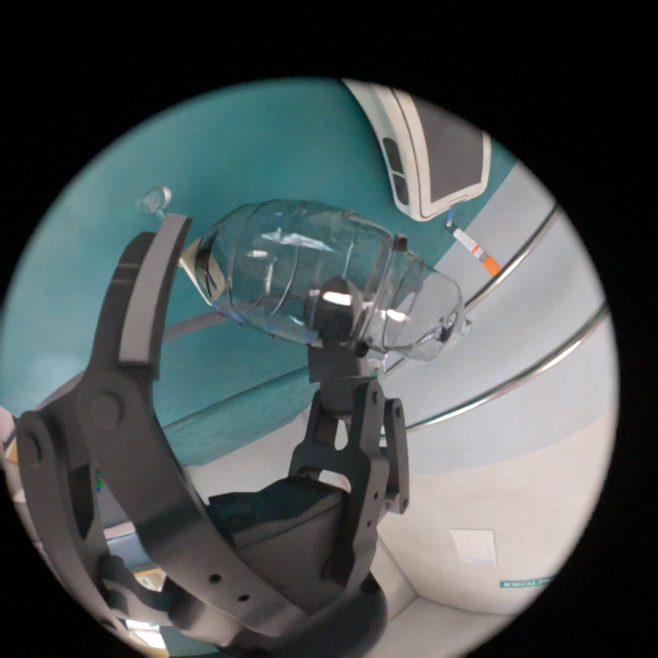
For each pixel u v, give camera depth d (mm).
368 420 56
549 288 107
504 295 213
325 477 1155
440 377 431
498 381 291
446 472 490
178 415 228
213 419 323
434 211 78
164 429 260
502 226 132
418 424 428
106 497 639
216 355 170
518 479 255
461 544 445
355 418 57
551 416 169
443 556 549
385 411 70
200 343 142
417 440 568
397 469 70
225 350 172
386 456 76
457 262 270
